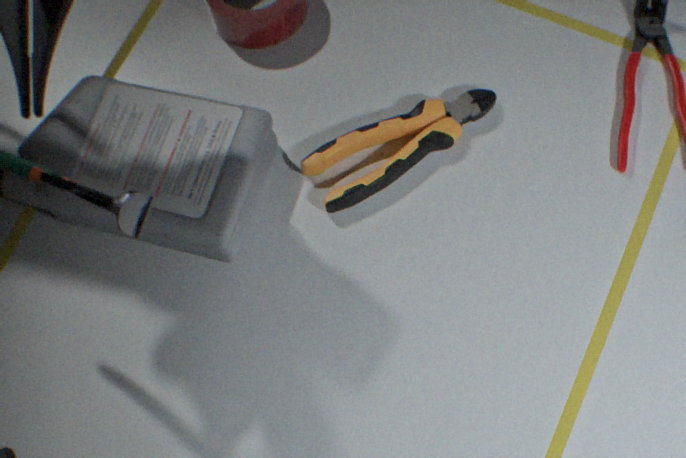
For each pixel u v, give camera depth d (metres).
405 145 1.097
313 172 1.075
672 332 1.045
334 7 1.144
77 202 1.013
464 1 1.147
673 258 1.066
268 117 1.039
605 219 1.077
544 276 1.059
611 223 1.075
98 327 1.039
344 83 1.117
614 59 1.129
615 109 1.112
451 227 1.072
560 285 1.056
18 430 1.010
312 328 1.041
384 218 1.074
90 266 1.057
